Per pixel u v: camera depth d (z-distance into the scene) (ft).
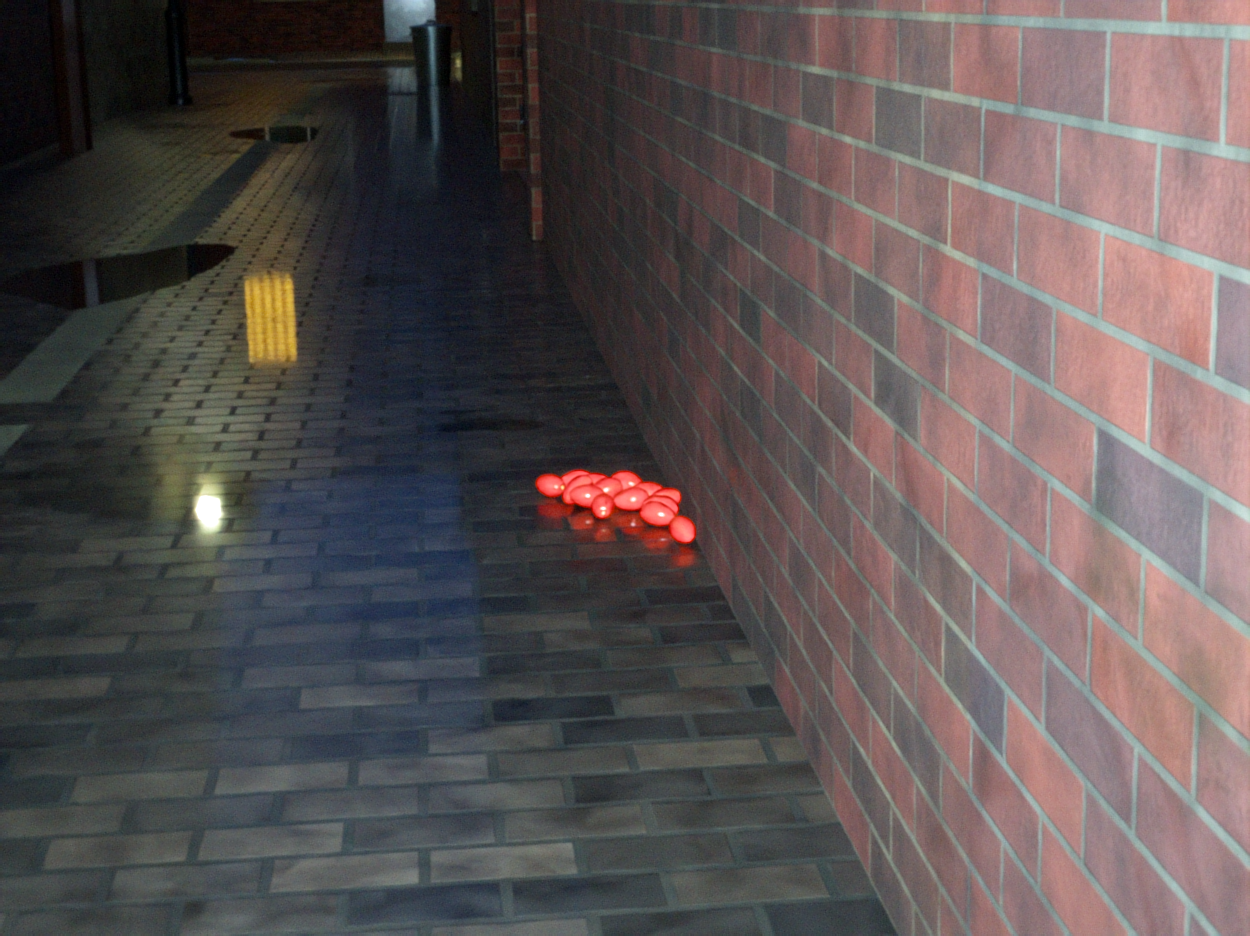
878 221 7.522
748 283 10.642
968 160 6.244
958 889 6.760
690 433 13.331
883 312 7.505
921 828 7.255
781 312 9.682
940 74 6.535
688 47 12.604
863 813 8.265
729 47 10.943
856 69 7.787
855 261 7.957
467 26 68.084
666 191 14.075
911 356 7.096
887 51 7.260
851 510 8.242
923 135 6.791
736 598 11.570
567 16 22.629
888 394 7.481
